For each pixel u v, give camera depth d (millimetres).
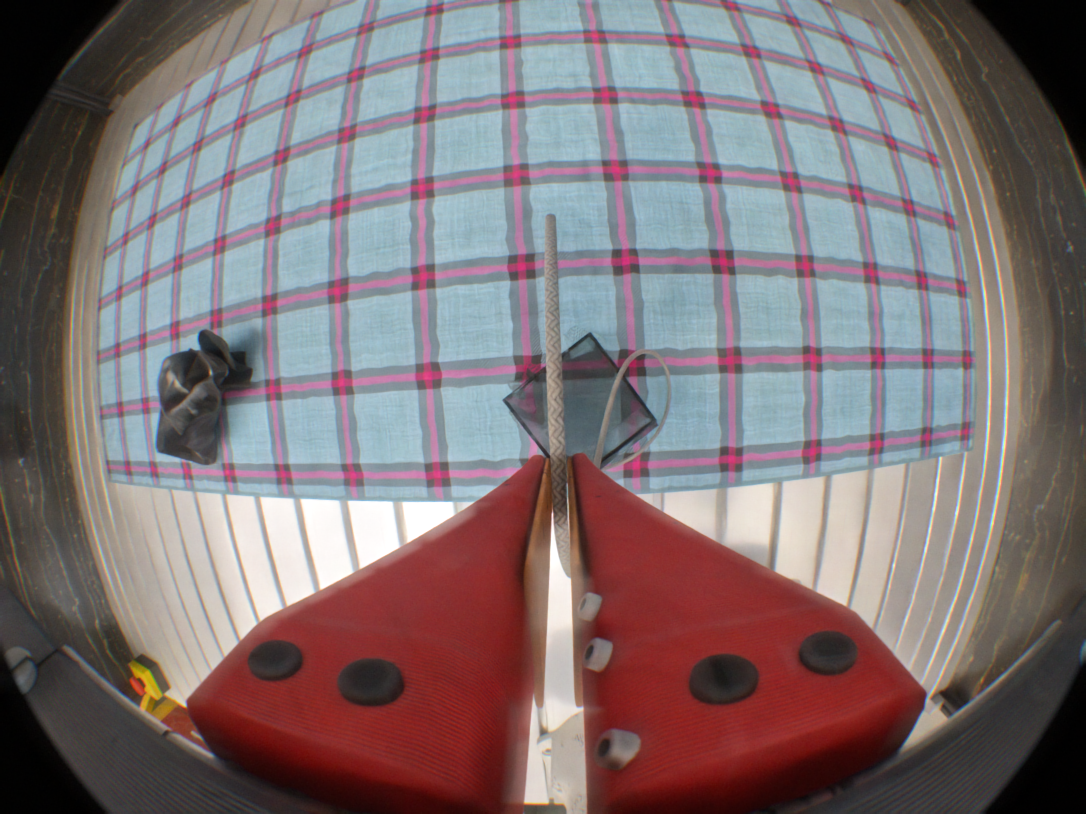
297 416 400
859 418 366
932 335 348
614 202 360
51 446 396
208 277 390
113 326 409
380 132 362
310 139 366
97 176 386
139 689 415
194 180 377
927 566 378
